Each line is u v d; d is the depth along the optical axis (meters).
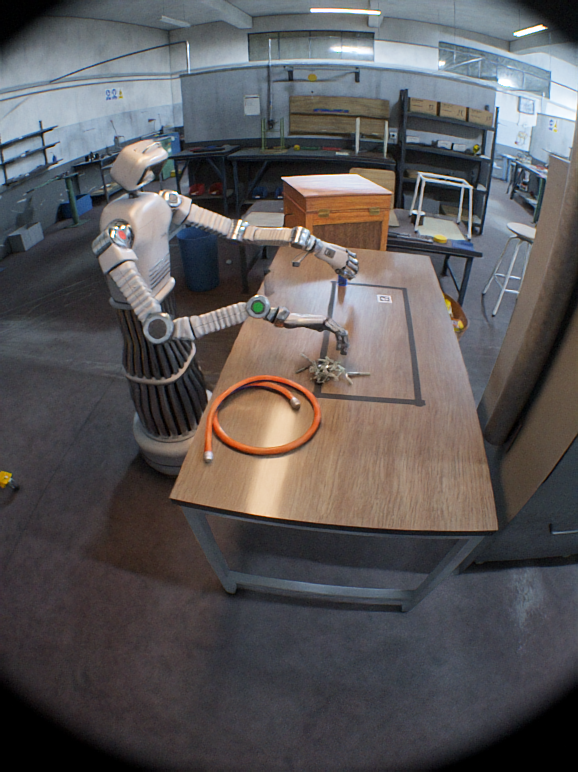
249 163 4.791
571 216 0.675
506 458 1.167
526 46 4.949
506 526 1.134
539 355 0.918
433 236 2.696
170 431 1.633
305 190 1.926
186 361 1.551
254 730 0.889
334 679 1.060
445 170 4.432
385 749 0.795
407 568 1.416
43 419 2.076
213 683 1.041
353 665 1.101
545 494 0.917
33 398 2.219
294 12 6.284
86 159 5.603
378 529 0.769
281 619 1.269
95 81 5.268
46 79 4.045
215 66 7.598
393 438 0.956
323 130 4.307
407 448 0.929
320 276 1.635
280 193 4.826
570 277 0.755
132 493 1.717
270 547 1.525
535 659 0.969
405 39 6.439
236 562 1.467
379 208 1.982
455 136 4.083
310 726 0.904
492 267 3.659
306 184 2.039
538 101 6.515
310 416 1.022
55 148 4.955
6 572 1.275
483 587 1.294
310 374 1.151
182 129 8.938
